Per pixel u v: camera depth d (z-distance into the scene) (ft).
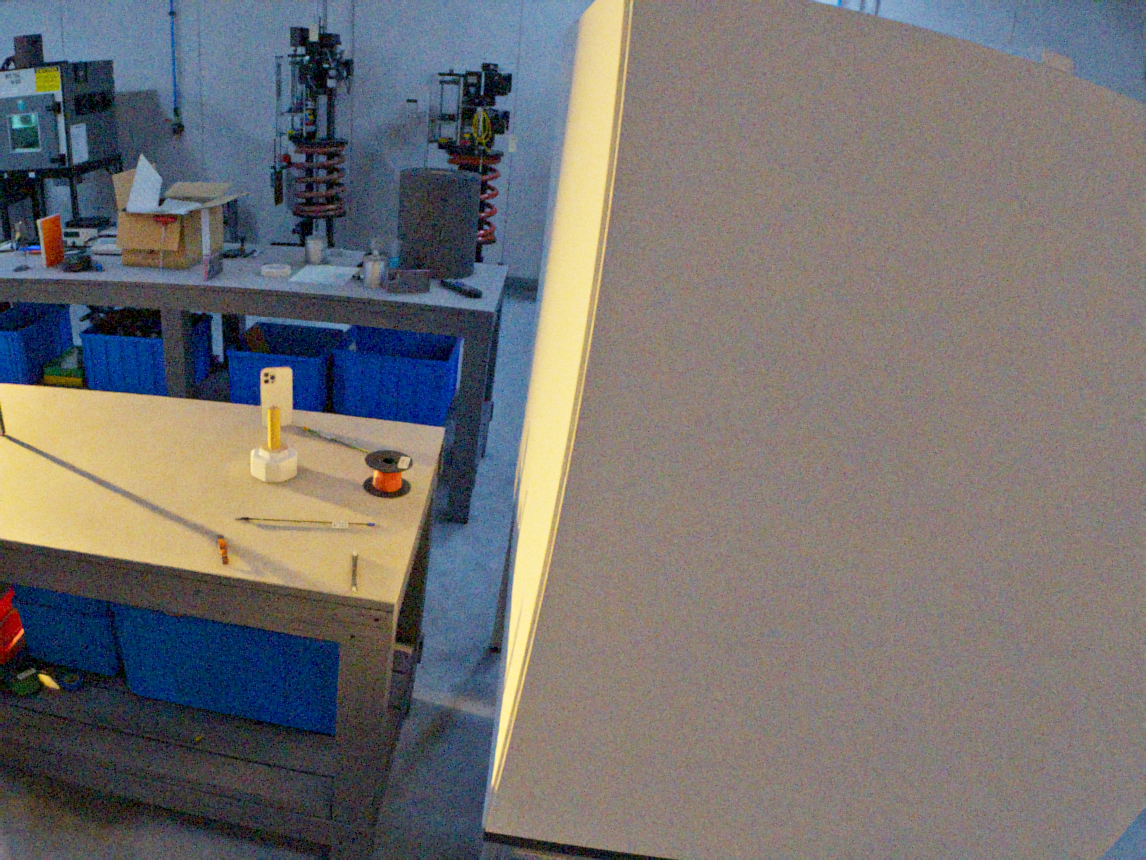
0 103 16.601
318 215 18.708
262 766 5.935
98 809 6.732
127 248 10.228
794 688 2.857
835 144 1.822
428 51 17.142
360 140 18.834
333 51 16.719
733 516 2.549
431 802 6.803
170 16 17.883
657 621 2.862
